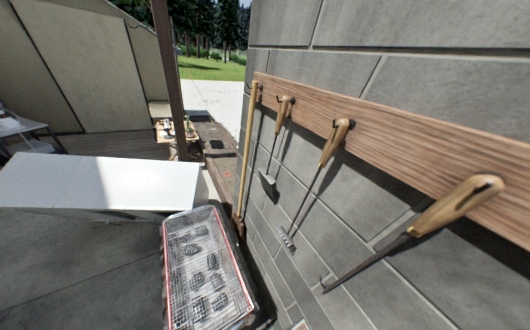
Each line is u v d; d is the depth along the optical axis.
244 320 0.564
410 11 0.244
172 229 0.884
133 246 1.334
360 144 0.324
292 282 0.711
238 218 1.115
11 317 0.927
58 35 1.976
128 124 2.899
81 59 2.179
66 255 1.218
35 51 1.977
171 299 0.584
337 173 0.407
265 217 0.835
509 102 0.187
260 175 0.682
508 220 0.190
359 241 0.388
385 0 0.266
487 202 0.201
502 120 0.193
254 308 0.668
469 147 0.205
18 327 0.900
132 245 1.339
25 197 0.842
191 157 2.535
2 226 1.330
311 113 0.419
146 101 2.817
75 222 1.438
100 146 2.461
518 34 0.175
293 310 0.751
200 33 34.418
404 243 0.306
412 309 0.315
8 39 1.842
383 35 0.277
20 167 0.908
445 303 0.270
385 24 0.272
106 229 1.422
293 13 0.437
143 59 2.483
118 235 1.392
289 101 0.462
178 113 1.727
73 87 2.301
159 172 1.020
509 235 0.191
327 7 0.353
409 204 0.288
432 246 0.271
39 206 0.832
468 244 0.235
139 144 2.655
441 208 0.209
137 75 2.551
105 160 1.003
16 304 0.972
